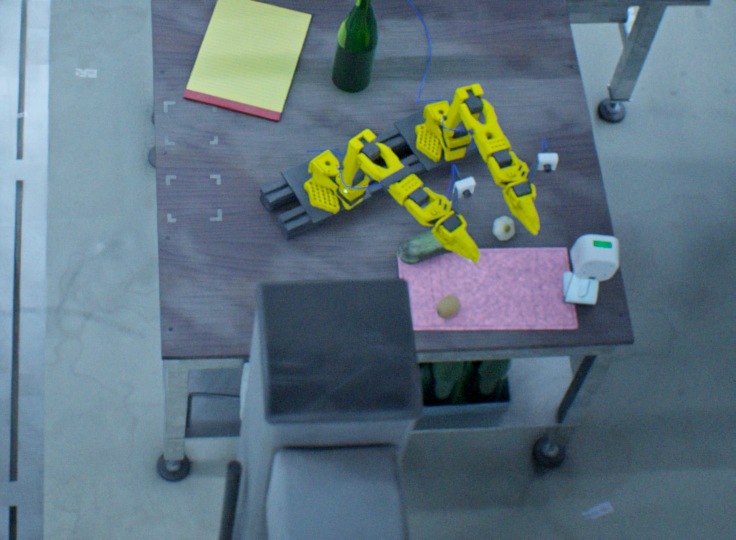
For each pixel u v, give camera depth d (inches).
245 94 140.86
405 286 26.15
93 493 145.88
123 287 158.47
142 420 150.31
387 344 25.51
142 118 170.16
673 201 166.23
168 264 131.22
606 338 128.41
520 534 144.67
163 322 128.14
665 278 160.83
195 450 148.73
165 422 137.96
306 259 131.91
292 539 24.62
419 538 144.26
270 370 25.19
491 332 128.49
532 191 121.87
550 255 132.60
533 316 129.27
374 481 25.22
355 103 141.08
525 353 129.37
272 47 143.91
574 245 127.75
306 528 24.73
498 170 123.65
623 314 129.73
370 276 131.17
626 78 166.14
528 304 129.90
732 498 146.99
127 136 168.79
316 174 132.45
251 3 146.70
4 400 150.96
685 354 155.85
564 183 136.95
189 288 130.00
